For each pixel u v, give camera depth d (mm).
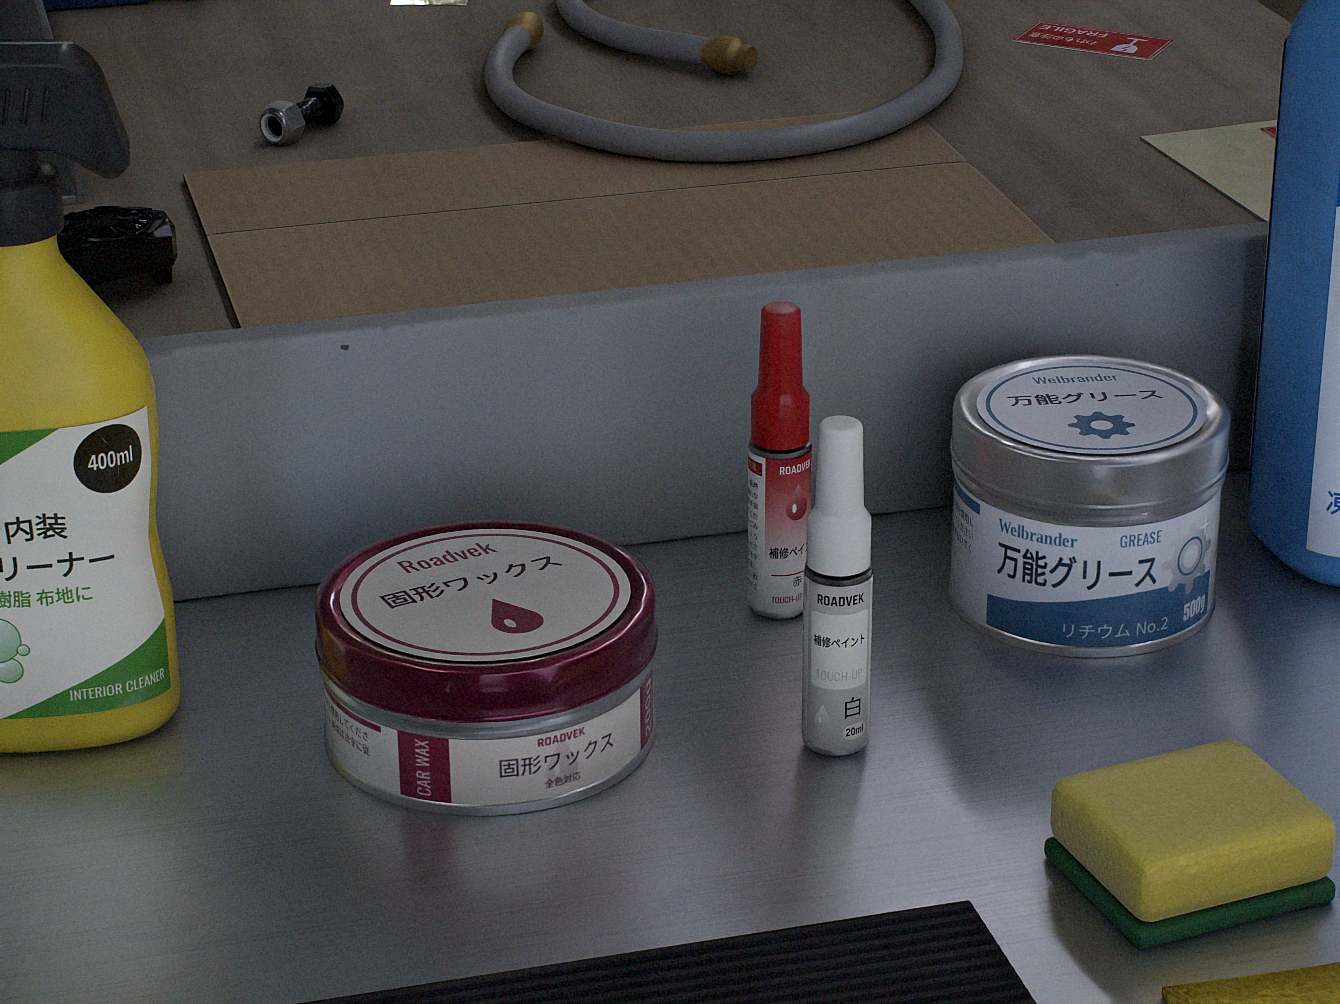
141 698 1046
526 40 1901
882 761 1039
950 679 1090
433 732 997
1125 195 1683
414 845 993
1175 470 1078
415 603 1030
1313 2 1095
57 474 1002
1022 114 1808
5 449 995
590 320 1143
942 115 1808
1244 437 1237
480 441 1151
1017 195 1684
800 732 1057
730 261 1584
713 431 1175
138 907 962
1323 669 1094
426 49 1932
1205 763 976
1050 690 1082
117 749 1050
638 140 1719
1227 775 970
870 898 963
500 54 1860
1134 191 1688
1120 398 1121
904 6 2008
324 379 1125
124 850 992
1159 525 1086
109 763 1042
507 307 1140
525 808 1010
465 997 912
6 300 986
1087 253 1186
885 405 1189
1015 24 1970
